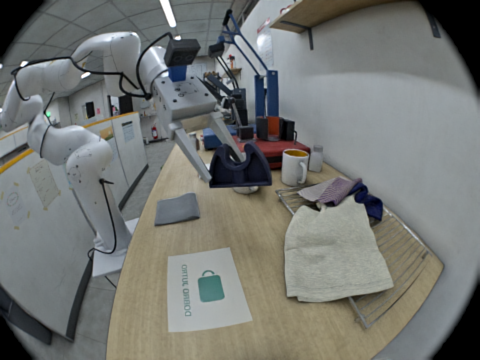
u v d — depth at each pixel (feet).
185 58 0.606
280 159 1.899
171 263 0.903
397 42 0.495
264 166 0.631
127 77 0.739
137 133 8.188
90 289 2.652
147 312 0.603
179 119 0.701
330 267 0.705
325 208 1.074
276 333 0.519
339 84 1.519
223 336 0.527
